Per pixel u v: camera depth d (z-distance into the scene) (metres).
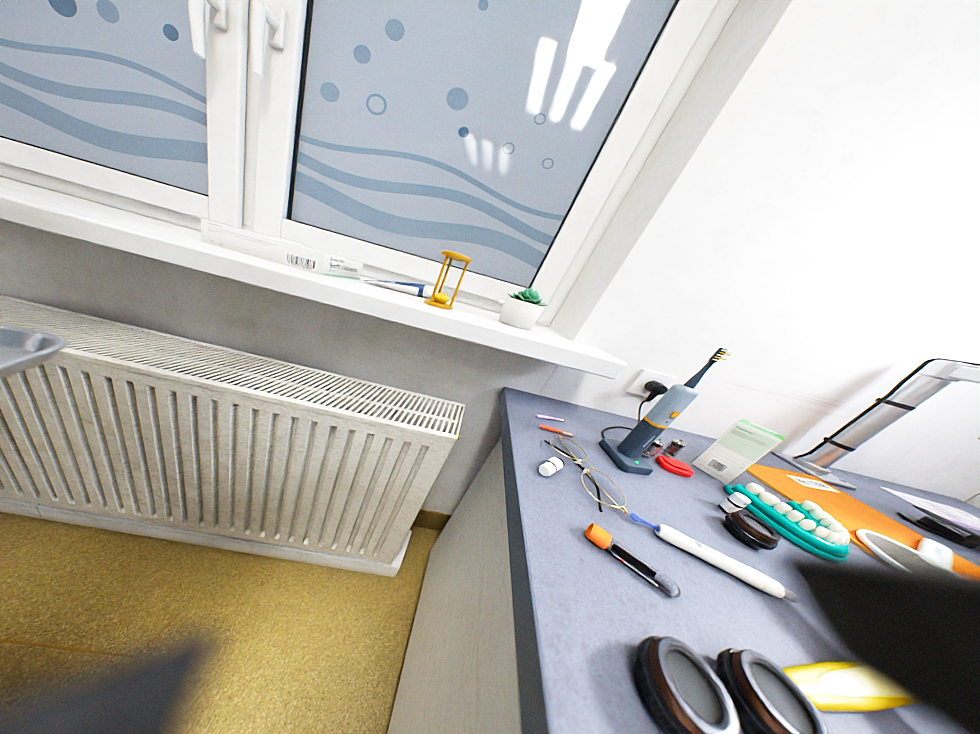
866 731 0.152
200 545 0.600
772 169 0.393
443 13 0.479
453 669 0.289
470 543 0.415
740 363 0.533
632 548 0.235
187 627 0.477
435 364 0.550
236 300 0.499
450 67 0.510
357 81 0.522
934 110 0.360
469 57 0.504
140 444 0.444
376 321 0.511
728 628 0.189
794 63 0.343
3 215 0.330
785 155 0.385
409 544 0.730
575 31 0.485
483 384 0.568
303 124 0.553
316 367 0.559
